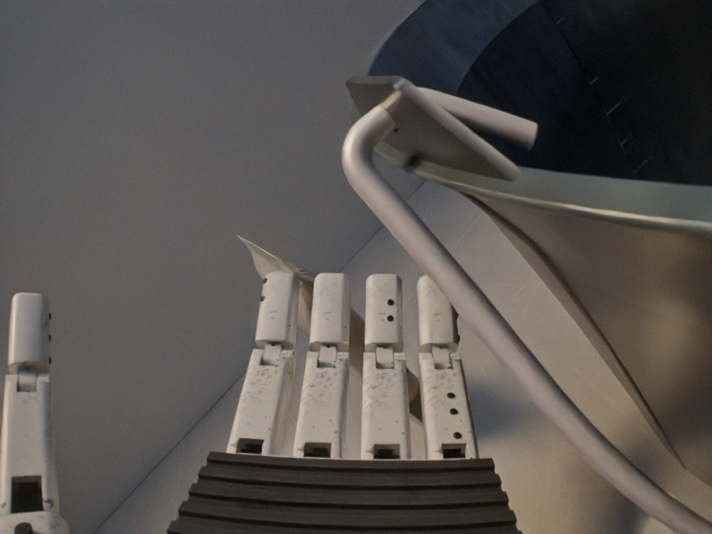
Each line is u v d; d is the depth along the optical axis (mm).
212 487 96
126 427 466
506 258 404
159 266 456
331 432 133
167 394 484
